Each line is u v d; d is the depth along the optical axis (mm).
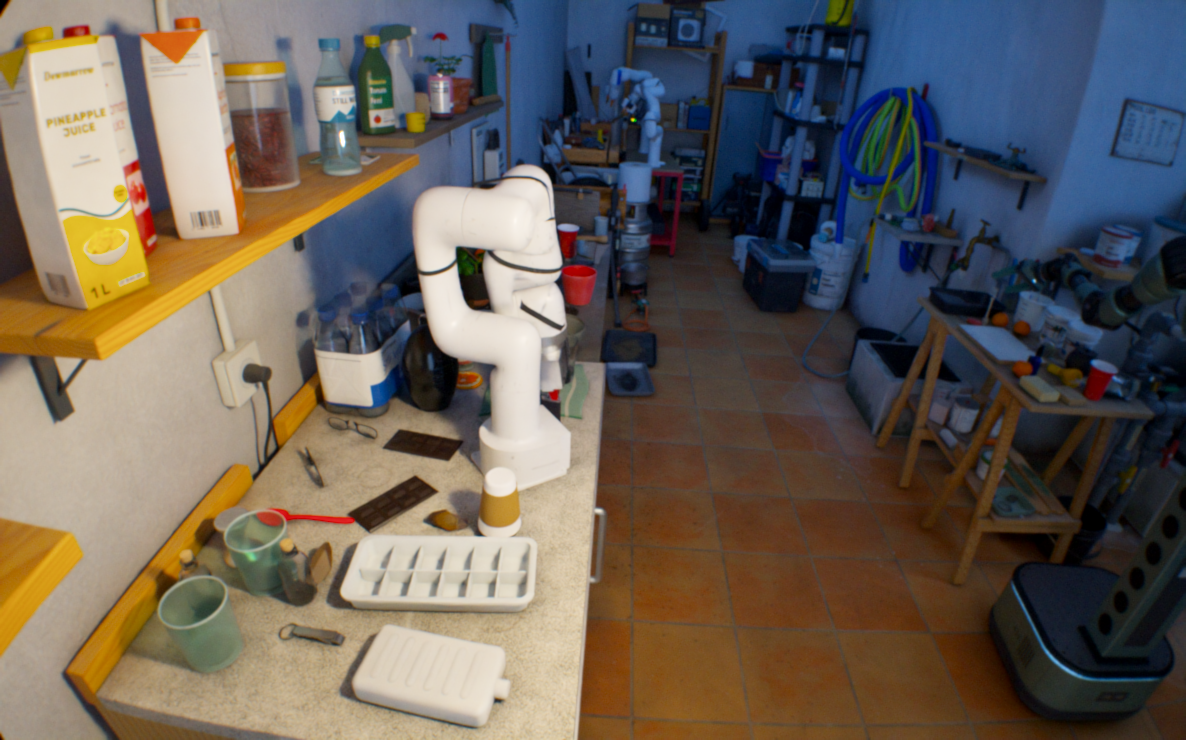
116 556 717
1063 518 1898
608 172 4422
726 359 3455
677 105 5544
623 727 1544
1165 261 1174
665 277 4621
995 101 2573
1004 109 2509
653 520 2251
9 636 277
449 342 922
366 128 1285
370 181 942
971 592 1995
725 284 4557
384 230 1591
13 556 309
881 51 3860
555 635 760
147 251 589
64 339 429
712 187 5969
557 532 922
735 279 4672
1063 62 2101
